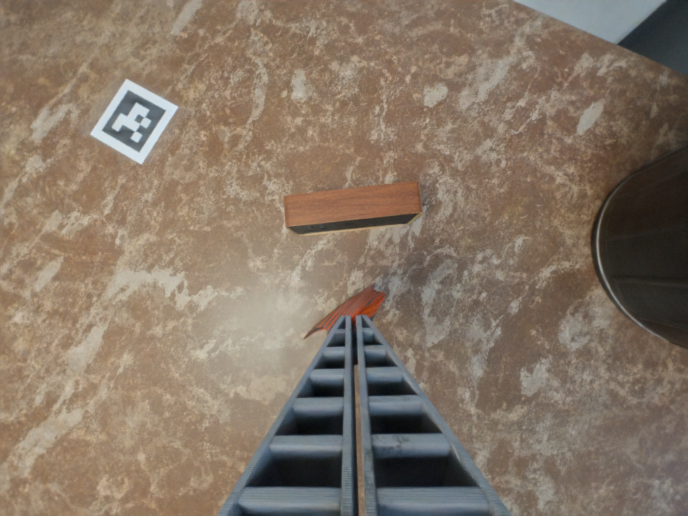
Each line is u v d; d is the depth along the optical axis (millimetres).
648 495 283
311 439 56
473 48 347
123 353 336
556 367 302
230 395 322
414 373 311
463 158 333
